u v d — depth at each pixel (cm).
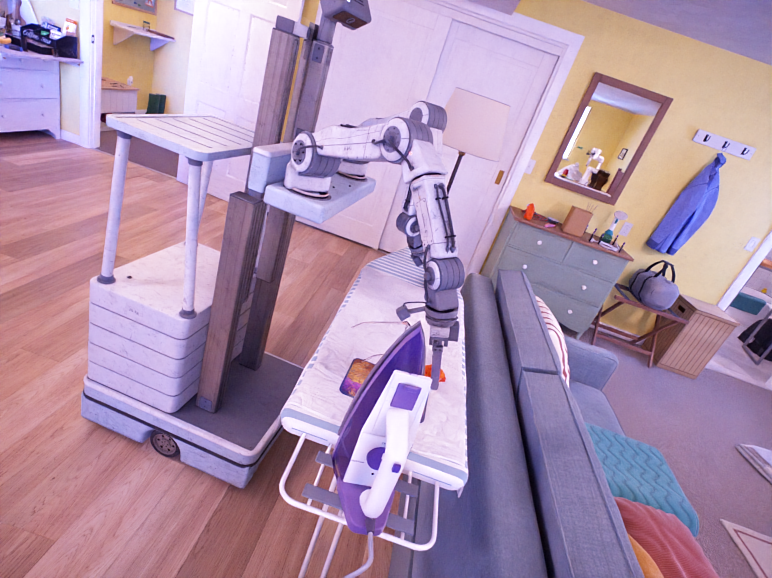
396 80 364.6
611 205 377.0
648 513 139.2
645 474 165.3
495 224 396.1
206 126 147.9
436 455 81.6
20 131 409.0
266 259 163.4
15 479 143.6
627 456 171.7
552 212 386.4
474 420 114.9
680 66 331.5
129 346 148.7
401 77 363.2
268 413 170.8
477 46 350.7
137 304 141.2
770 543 229.0
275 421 168.5
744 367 457.5
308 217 115.5
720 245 376.9
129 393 157.0
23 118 380.9
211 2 355.2
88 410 162.9
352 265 376.2
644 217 376.9
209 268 172.8
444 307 89.5
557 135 361.9
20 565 124.3
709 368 423.2
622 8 311.3
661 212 373.4
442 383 102.5
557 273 362.5
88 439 163.2
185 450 158.7
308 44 123.4
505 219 391.1
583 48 335.9
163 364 148.1
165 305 143.6
